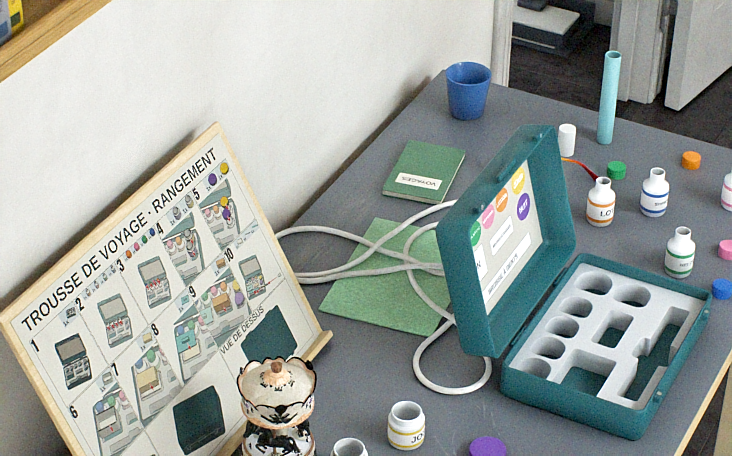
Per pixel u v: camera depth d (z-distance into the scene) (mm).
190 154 2043
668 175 2522
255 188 2321
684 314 2213
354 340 2203
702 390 2132
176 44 2017
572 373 2150
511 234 2204
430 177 2489
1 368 1874
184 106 2078
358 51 2500
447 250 2032
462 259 2028
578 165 2540
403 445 2030
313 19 2333
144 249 1959
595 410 2054
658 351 2187
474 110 2621
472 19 2888
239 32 2151
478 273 2129
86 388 1860
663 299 2226
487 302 2156
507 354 2107
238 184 2104
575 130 2539
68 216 1910
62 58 1809
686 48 3992
